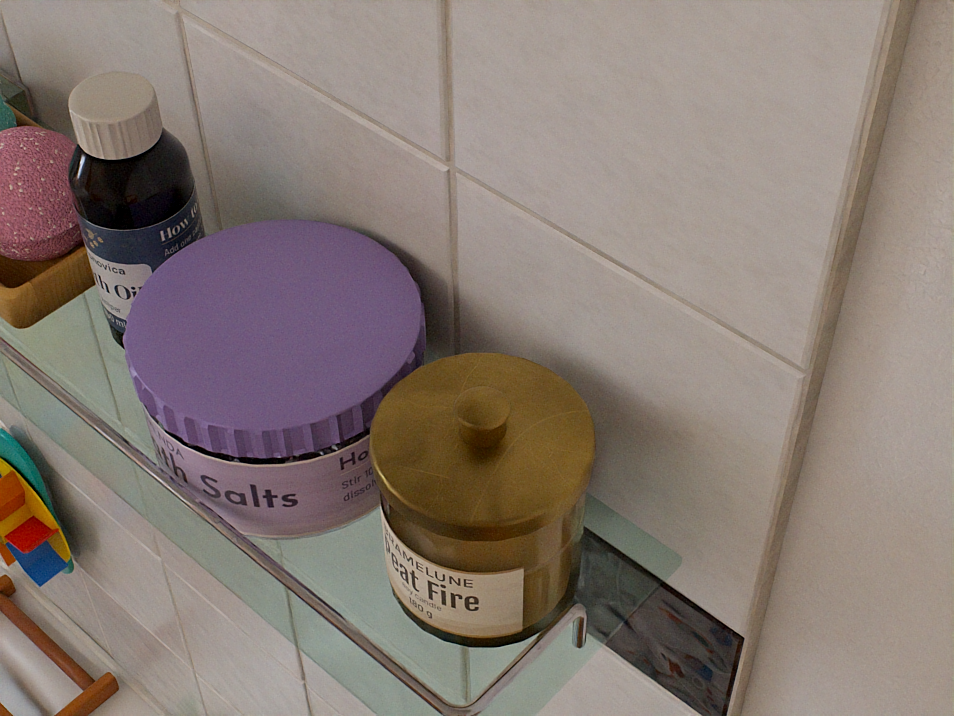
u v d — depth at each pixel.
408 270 0.556
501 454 0.473
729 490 0.509
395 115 0.521
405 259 0.574
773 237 0.422
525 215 0.502
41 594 1.385
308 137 0.572
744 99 0.400
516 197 0.498
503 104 0.474
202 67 0.599
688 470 0.519
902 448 0.452
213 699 1.163
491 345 0.564
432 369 0.501
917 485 0.457
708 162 0.423
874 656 0.525
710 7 0.390
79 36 0.661
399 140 0.531
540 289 0.520
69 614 1.360
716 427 0.494
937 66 0.364
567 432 0.481
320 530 0.547
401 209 0.555
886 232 0.407
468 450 0.474
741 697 0.601
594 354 0.519
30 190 0.610
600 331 0.509
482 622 0.500
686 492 0.528
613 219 0.468
